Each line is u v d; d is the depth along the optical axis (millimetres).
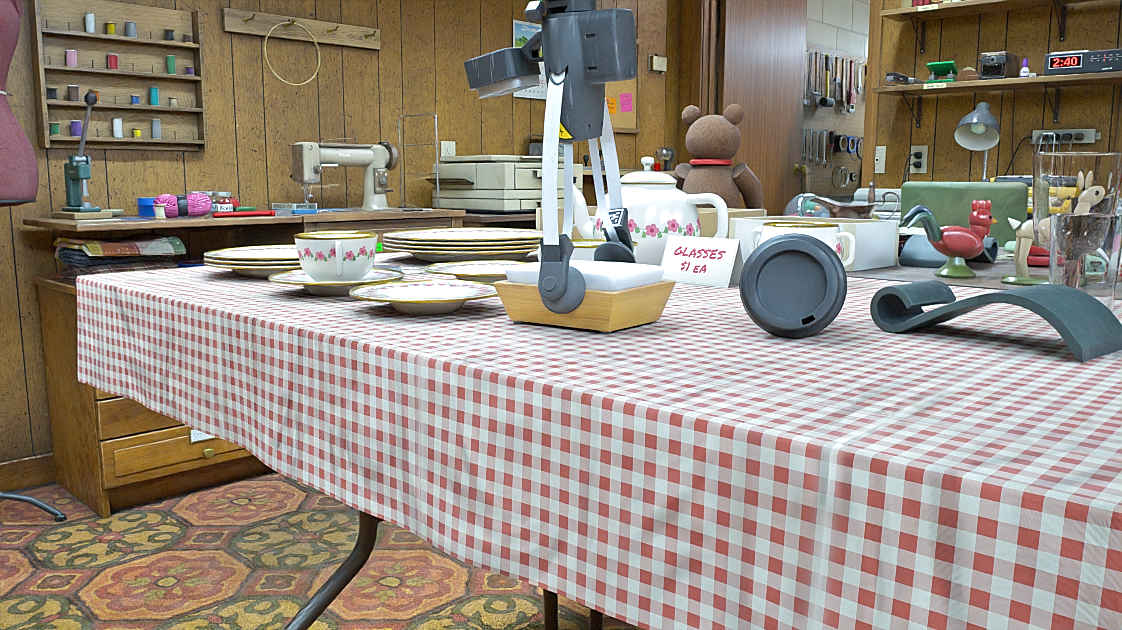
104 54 2478
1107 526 329
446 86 3389
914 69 3622
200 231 2616
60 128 2418
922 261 1248
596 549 515
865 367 581
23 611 1750
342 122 3077
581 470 518
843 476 403
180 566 1966
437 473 612
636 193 1115
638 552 493
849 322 765
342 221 2613
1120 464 381
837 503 406
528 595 1839
